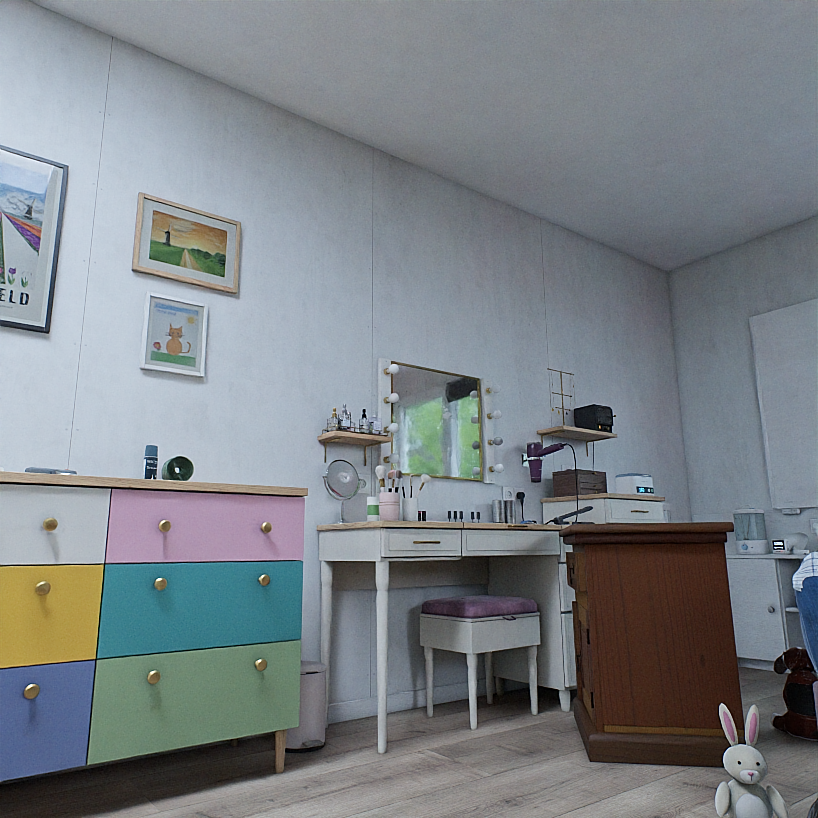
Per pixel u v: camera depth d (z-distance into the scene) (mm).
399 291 3152
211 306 2562
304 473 2676
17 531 1648
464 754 2148
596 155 3298
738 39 2555
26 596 1635
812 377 3787
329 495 2727
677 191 3637
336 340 2885
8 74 2267
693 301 4495
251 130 2814
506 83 2784
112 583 1756
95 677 1694
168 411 2390
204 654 1865
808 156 3322
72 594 1695
